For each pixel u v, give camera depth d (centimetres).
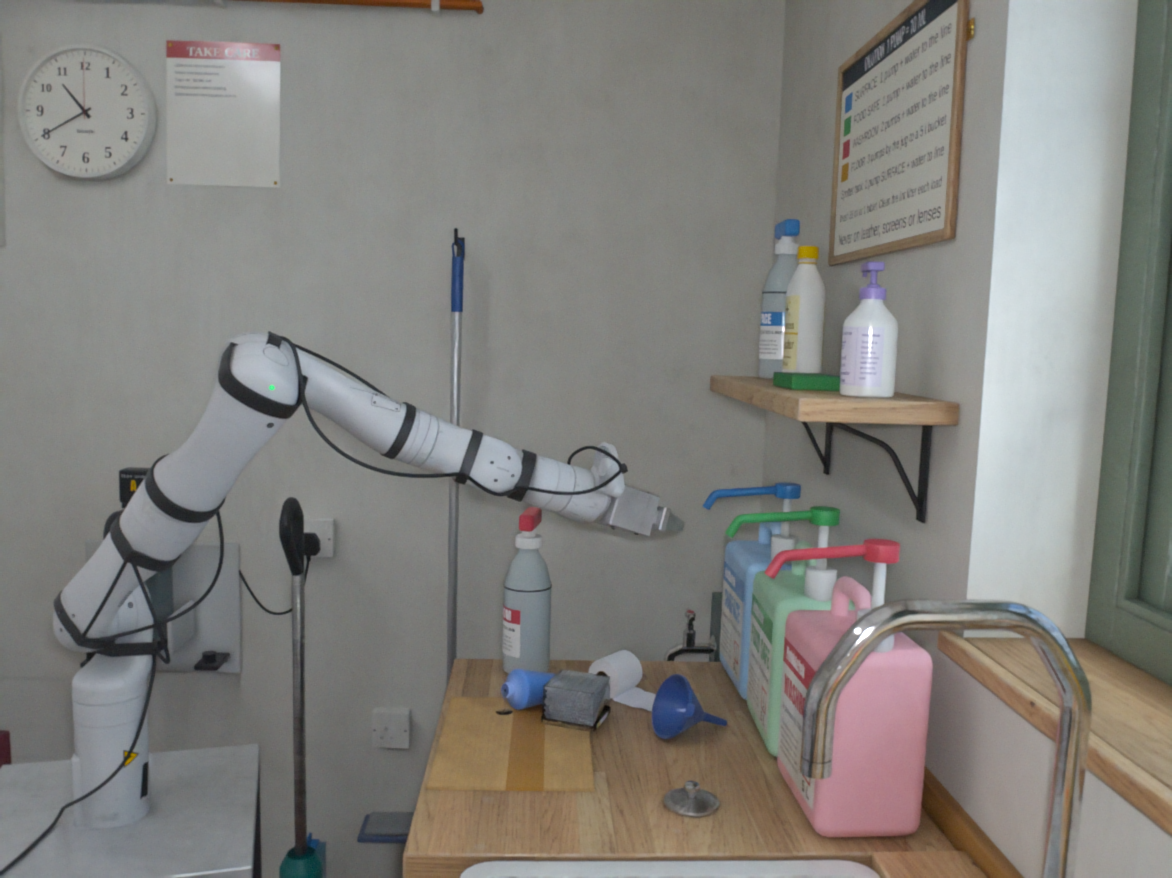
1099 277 108.3
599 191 206.9
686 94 205.6
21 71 197.5
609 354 211.1
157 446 207.9
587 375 211.3
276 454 209.5
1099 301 108.6
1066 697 70.7
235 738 216.3
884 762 106.8
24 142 199.1
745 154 207.7
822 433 171.0
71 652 212.0
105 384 205.8
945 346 119.5
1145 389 103.1
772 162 208.3
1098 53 105.4
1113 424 108.2
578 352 210.6
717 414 213.9
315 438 209.6
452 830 107.9
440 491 212.5
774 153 208.1
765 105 206.8
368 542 212.9
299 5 199.1
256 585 212.6
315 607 213.9
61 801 130.7
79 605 119.0
